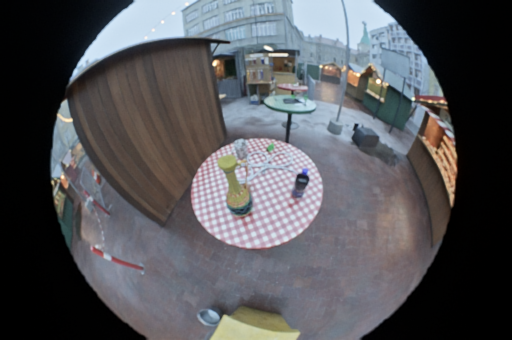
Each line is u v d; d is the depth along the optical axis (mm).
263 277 993
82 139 276
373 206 1336
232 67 4386
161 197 1399
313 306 623
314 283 847
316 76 9299
